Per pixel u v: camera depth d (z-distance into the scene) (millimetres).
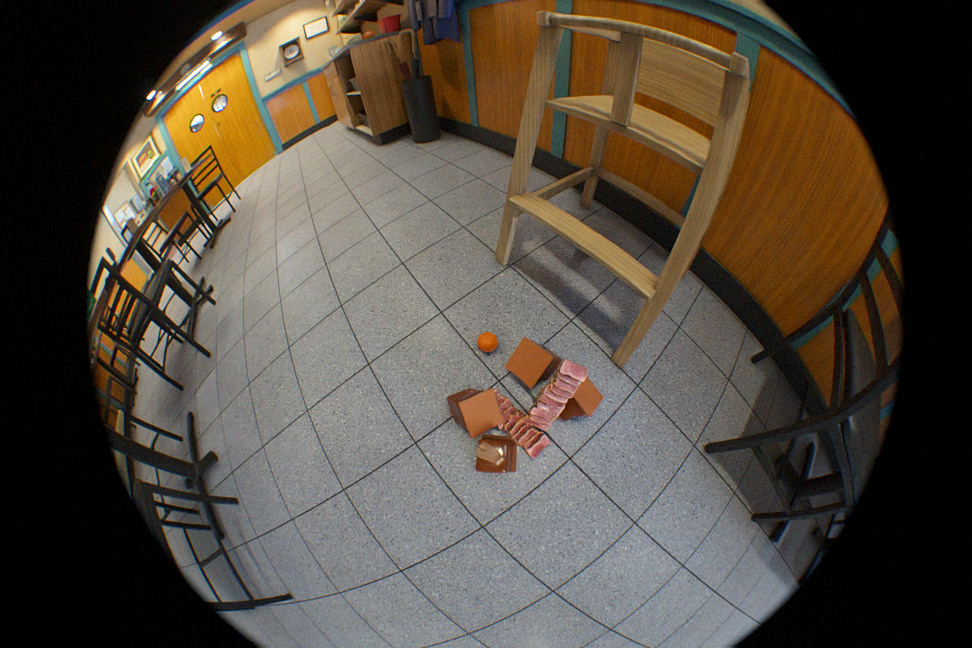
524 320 740
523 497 497
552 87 772
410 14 700
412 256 895
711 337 666
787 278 438
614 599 301
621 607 278
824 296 304
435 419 607
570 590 342
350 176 1335
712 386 583
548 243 894
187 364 676
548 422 550
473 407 535
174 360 685
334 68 1169
